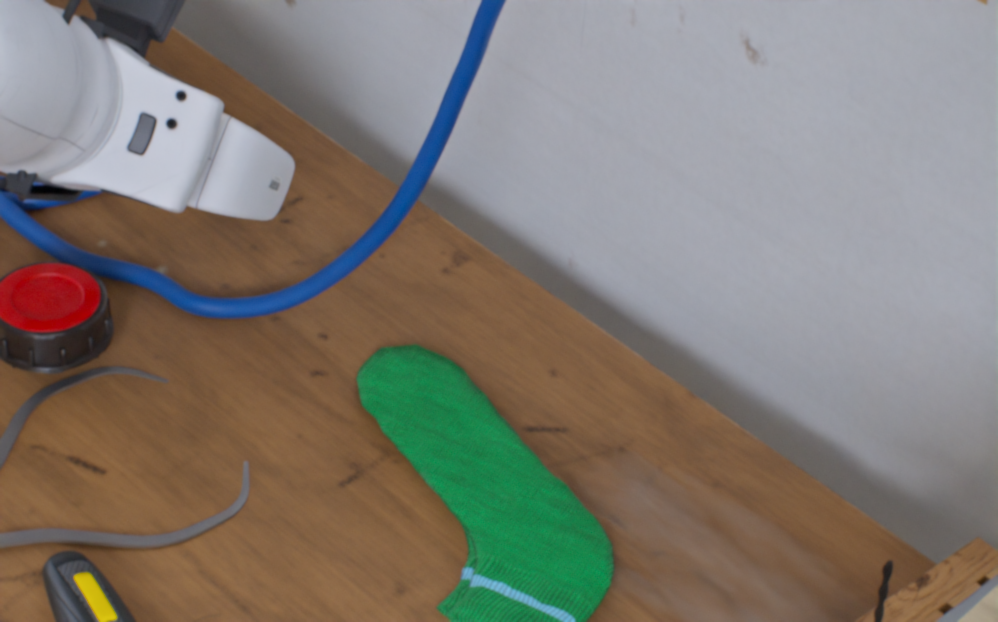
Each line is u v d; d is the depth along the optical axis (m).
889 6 1.337
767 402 1.556
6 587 1.346
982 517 1.457
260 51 1.808
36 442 1.429
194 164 1.329
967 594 1.323
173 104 1.326
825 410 1.518
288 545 1.377
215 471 1.417
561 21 1.543
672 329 1.594
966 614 0.946
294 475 1.418
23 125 1.235
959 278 1.386
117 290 1.529
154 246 1.562
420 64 1.671
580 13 1.527
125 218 1.581
